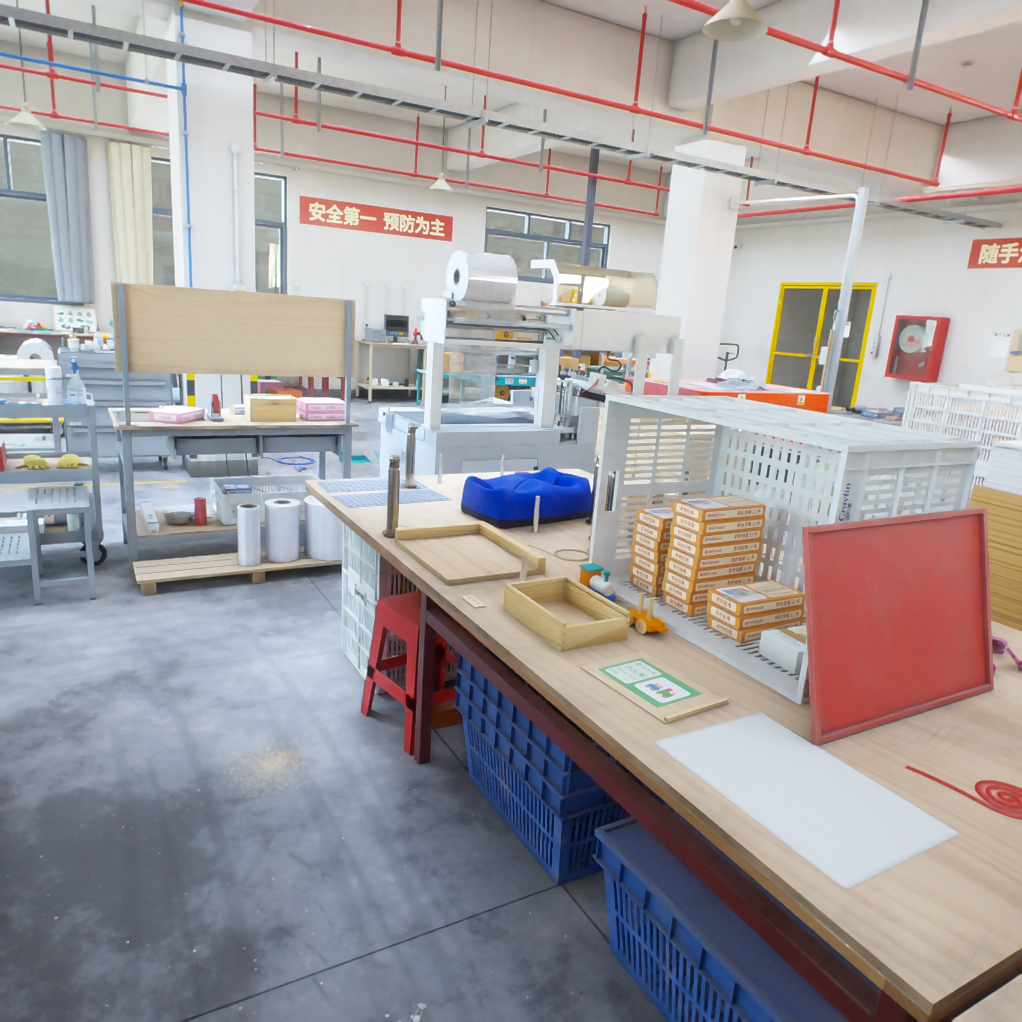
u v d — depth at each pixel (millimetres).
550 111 8774
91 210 9227
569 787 1808
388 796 2251
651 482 1961
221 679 2858
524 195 11930
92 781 2220
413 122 10803
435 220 11334
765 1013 1301
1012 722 1384
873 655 1337
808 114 7973
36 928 1705
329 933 1749
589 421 4619
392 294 11306
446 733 2606
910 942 860
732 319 13439
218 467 5949
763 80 6177
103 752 2361
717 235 7701
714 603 1671
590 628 1561
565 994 1637
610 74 6751
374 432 8531
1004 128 8427
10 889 1808
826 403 5660
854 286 11337
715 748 1226
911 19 5055
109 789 2191
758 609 1630
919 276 10454
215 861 1944
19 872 1861
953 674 1454
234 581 3835
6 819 2039
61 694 2673
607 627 1583
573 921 1836
